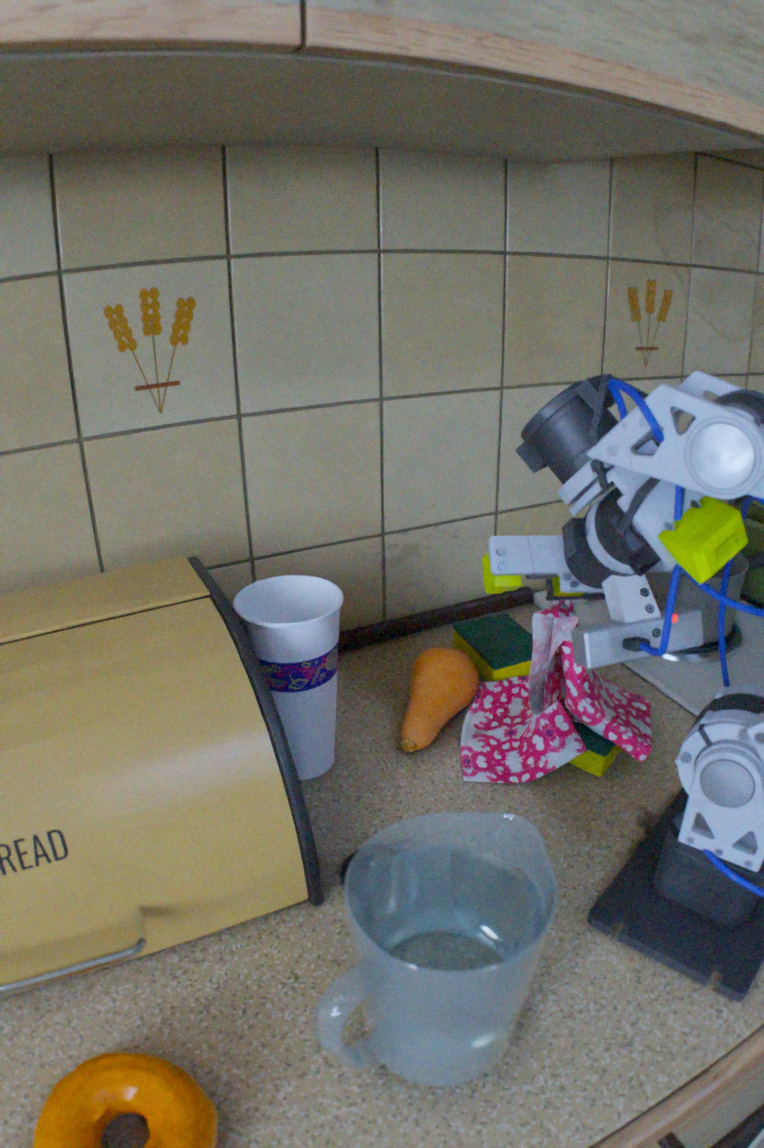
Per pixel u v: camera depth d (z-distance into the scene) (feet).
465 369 2.516
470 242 2.324
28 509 2.050
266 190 1.976
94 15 0.831
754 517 2.856
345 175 2.054
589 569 1.599
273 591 2.057
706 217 2.712
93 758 1.460
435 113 1.515
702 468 1.202
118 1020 1.344
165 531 2.275
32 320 1.844
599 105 1.326
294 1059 1.283
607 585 1.589
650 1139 1.117
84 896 1.387
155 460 2.170
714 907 1.498
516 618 2.954
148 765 1.490
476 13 1.057
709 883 1.489
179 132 1.617
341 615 2.702
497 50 1.100
